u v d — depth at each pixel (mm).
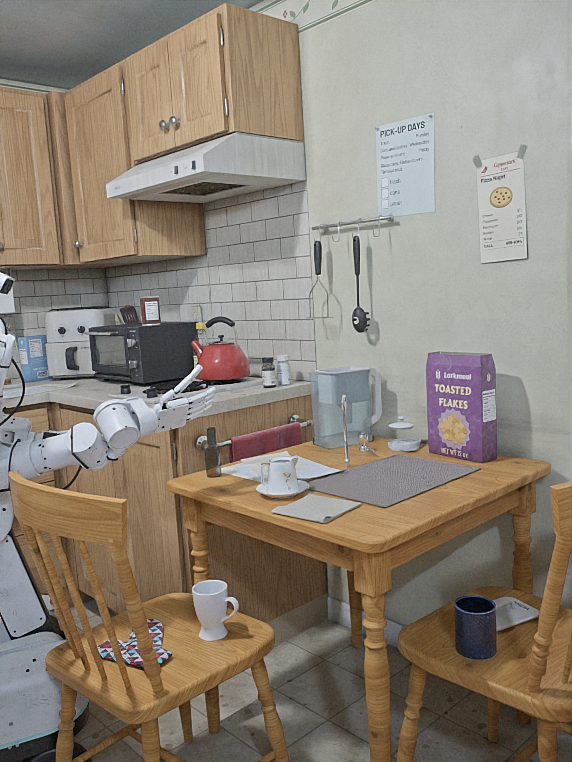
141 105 2494
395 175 2111
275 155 2282
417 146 2040
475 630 1423
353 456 2020
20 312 3204
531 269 1833
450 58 1923
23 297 3209
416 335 2135
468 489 1638
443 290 2041
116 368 2739
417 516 1471
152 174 2293
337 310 2363
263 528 1663
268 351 2651
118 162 2645
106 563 2524
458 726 1921
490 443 1871
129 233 2655
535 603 1663
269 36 2235
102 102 2678
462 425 1895
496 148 1859
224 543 2229
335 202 2304
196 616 1699
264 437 2205
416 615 2287
